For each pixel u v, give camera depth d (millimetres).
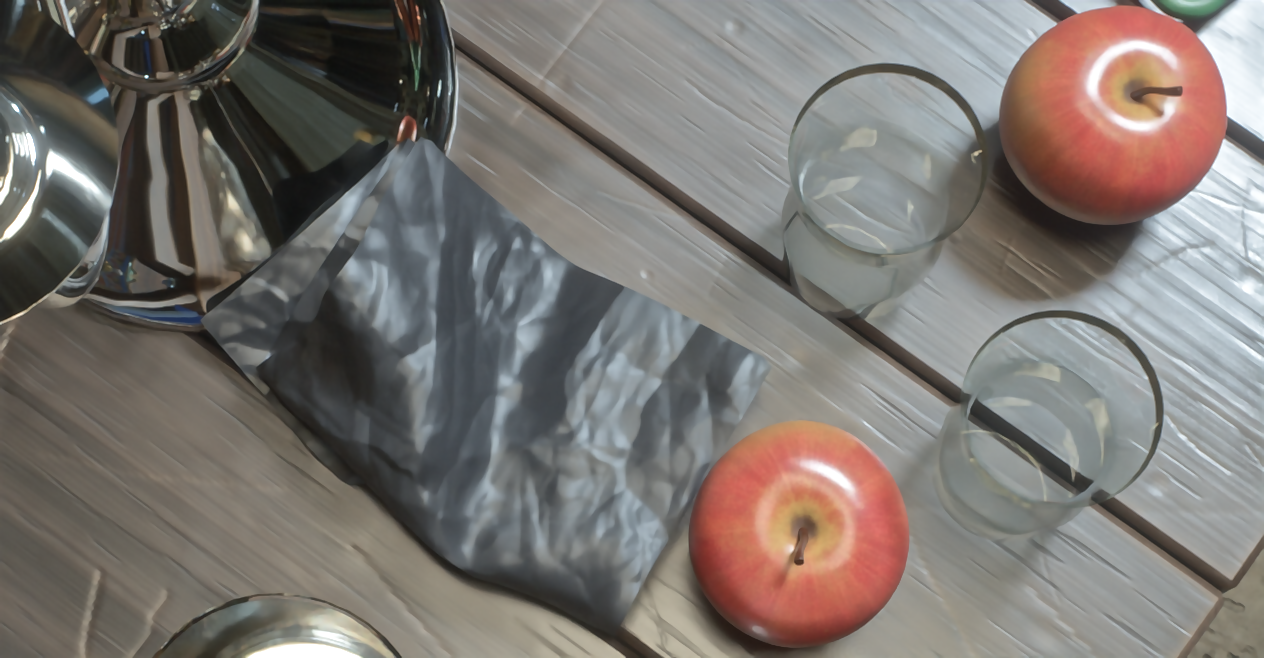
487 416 685
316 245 691
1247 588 1324
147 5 611
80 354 706
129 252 691
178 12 626
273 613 576
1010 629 694
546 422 687
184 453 701
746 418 704
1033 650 694
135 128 670
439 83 712
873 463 647
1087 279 711
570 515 675
